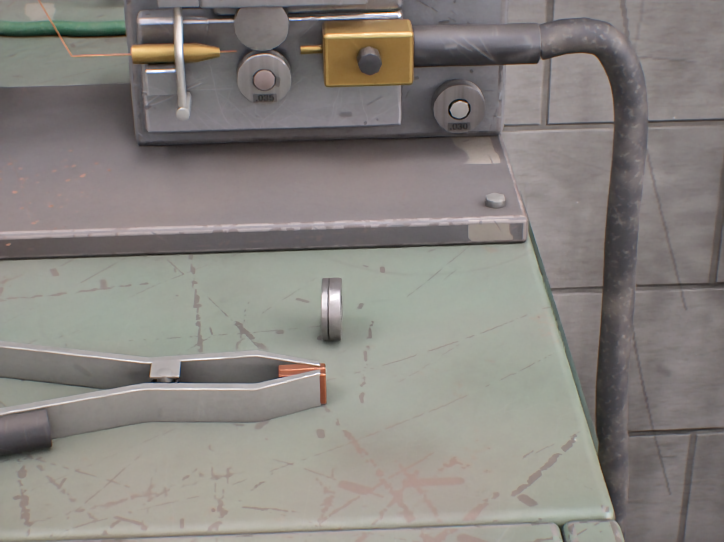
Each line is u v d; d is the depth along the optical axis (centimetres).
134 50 100.7
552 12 155.2
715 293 172.9
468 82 106.3
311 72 103.9
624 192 105.8
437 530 74.5
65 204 101.0
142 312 92.7
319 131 108.5
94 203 101.1
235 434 81.6
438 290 94.6
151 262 98.1
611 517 75.8
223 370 84.6
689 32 157.0
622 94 103.4
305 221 98.5
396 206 100.2
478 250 99.0
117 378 84.8
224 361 84.4
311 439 81.1
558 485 77.5
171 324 91.5
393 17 102.2
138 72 105.6
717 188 166.2
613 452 114.1
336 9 101.8
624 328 110.3
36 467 79.2
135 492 77.3
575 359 176.4
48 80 124.9
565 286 171.5
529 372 86.5
